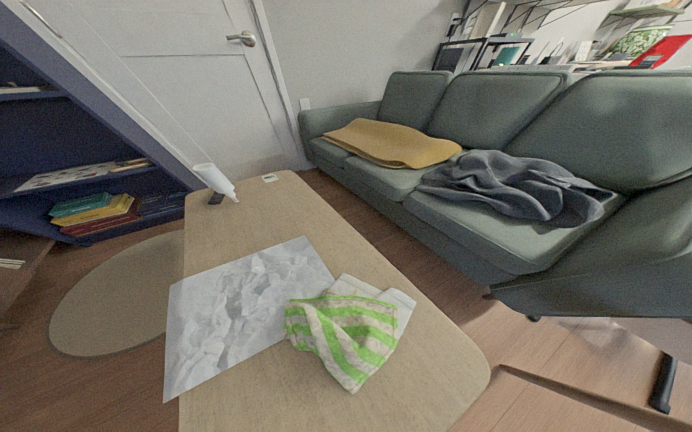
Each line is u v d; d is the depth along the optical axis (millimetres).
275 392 248
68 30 595
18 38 484
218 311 333
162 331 625
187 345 293
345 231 484
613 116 495
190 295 359
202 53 770
